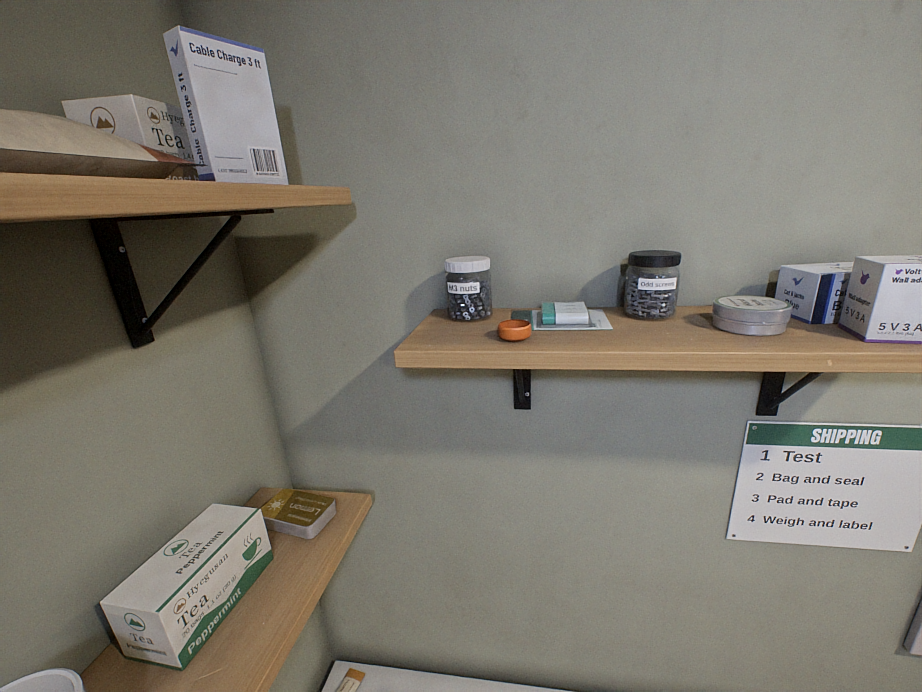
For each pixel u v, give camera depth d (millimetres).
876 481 561
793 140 452
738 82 443
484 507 680
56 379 375
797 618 658
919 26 407
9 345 342
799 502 589
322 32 487
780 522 604
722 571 651
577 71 462
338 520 566
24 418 352
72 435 388
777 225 482
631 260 470
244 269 604
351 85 501
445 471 668
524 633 761
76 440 391
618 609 708
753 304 418
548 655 770
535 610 738
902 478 555
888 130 437
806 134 449
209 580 417
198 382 529
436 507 695
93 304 405
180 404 503
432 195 529
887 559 601
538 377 590
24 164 225
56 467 375
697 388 560
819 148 451
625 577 683
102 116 347
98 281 410
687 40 438
